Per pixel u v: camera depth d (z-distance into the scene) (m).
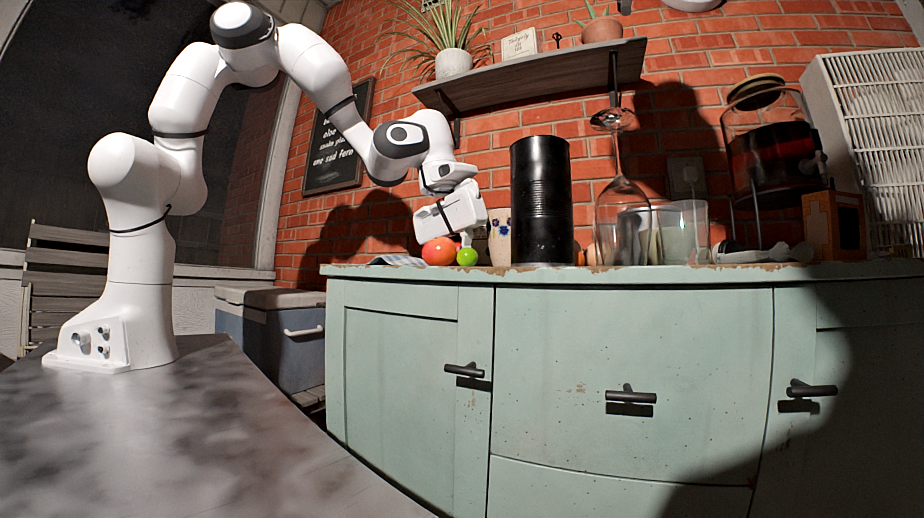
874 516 0.130
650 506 0.255
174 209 0.417
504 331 0.369
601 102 0.775
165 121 0.363
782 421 0.210
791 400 0.210
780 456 0.203
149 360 0.321
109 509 0.093
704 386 0.258
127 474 0.127
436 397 0.406
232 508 0.135
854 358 0.186
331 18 1.531
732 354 0.250
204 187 0.481
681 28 0.682
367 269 0.468
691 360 0.269
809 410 0.198
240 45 0.392
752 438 0.222
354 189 1.162
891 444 0.142
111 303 0.297
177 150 0.406
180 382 0.302
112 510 0.094
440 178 0.519
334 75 0.485
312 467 0.201
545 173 0.389
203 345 0.482
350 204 1.160
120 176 0.281
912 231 0.257
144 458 0.150
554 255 0.374
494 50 0.960
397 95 1.136
